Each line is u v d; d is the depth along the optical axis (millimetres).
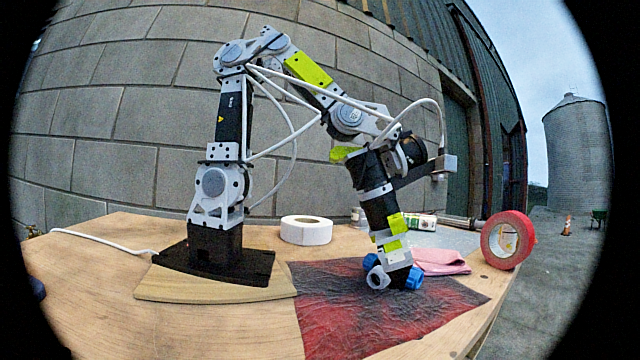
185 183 542
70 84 310
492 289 175
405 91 957
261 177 643
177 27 514
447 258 302
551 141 4543
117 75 423
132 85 459
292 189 685
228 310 173
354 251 429
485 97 1391
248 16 634
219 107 263
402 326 154
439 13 1362
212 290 194
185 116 546
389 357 111
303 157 704
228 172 260
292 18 708
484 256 278
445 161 230
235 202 267
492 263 251
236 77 271
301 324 168
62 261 96
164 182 512
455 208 1416
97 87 386
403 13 1034
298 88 313
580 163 2581
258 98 651
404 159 253
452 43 1396
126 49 428
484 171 1472
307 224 483
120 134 444
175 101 531
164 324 115
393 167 272
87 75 352
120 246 220
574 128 2821
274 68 331
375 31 906
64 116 310
